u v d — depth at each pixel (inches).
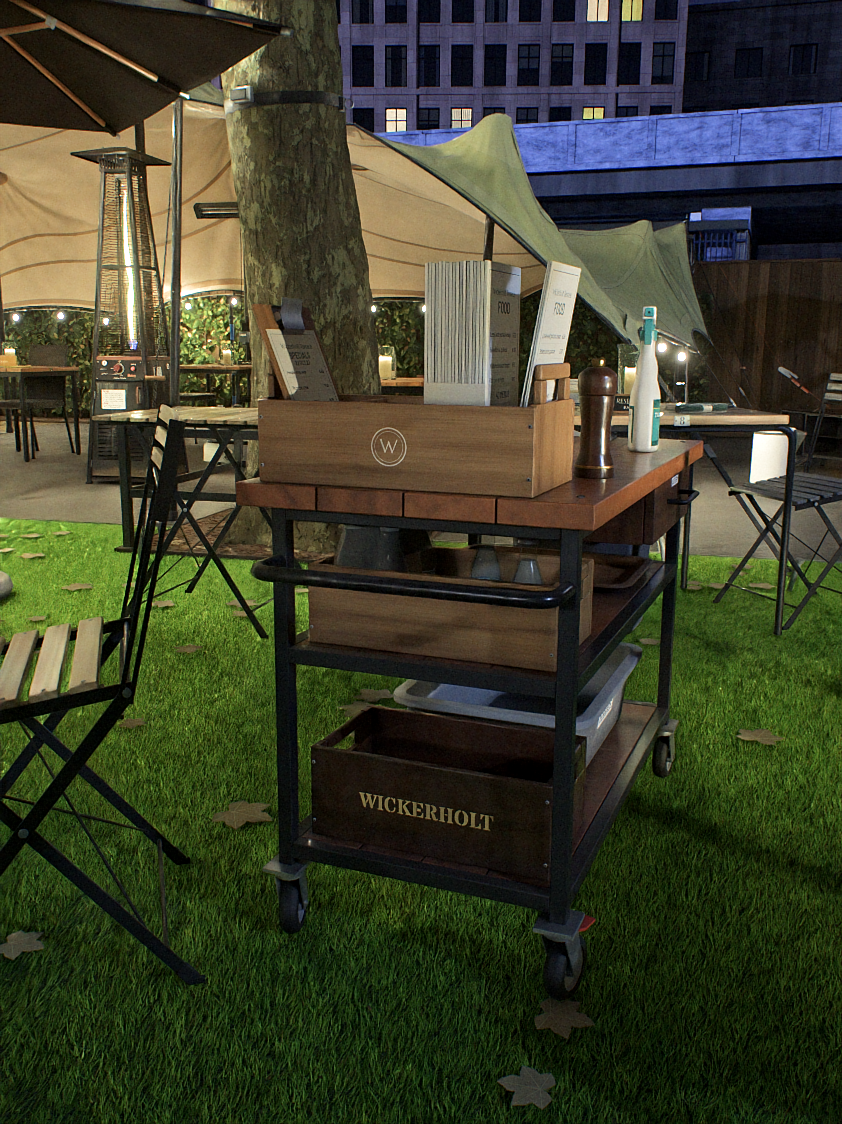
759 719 108.50
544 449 56.17
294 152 183.44
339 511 58.40
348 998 62.01
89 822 85.20
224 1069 56.16
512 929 69.52
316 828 67.22
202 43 141.10
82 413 495.26
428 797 63.66
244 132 184.67
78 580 170.16
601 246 324.24
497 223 198.74
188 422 131.68
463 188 202.69
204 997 62.67
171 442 56.38
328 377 65.46
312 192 185.89
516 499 54.43
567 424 60.23
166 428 71.41
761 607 155.60
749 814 86.61
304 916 69.44
